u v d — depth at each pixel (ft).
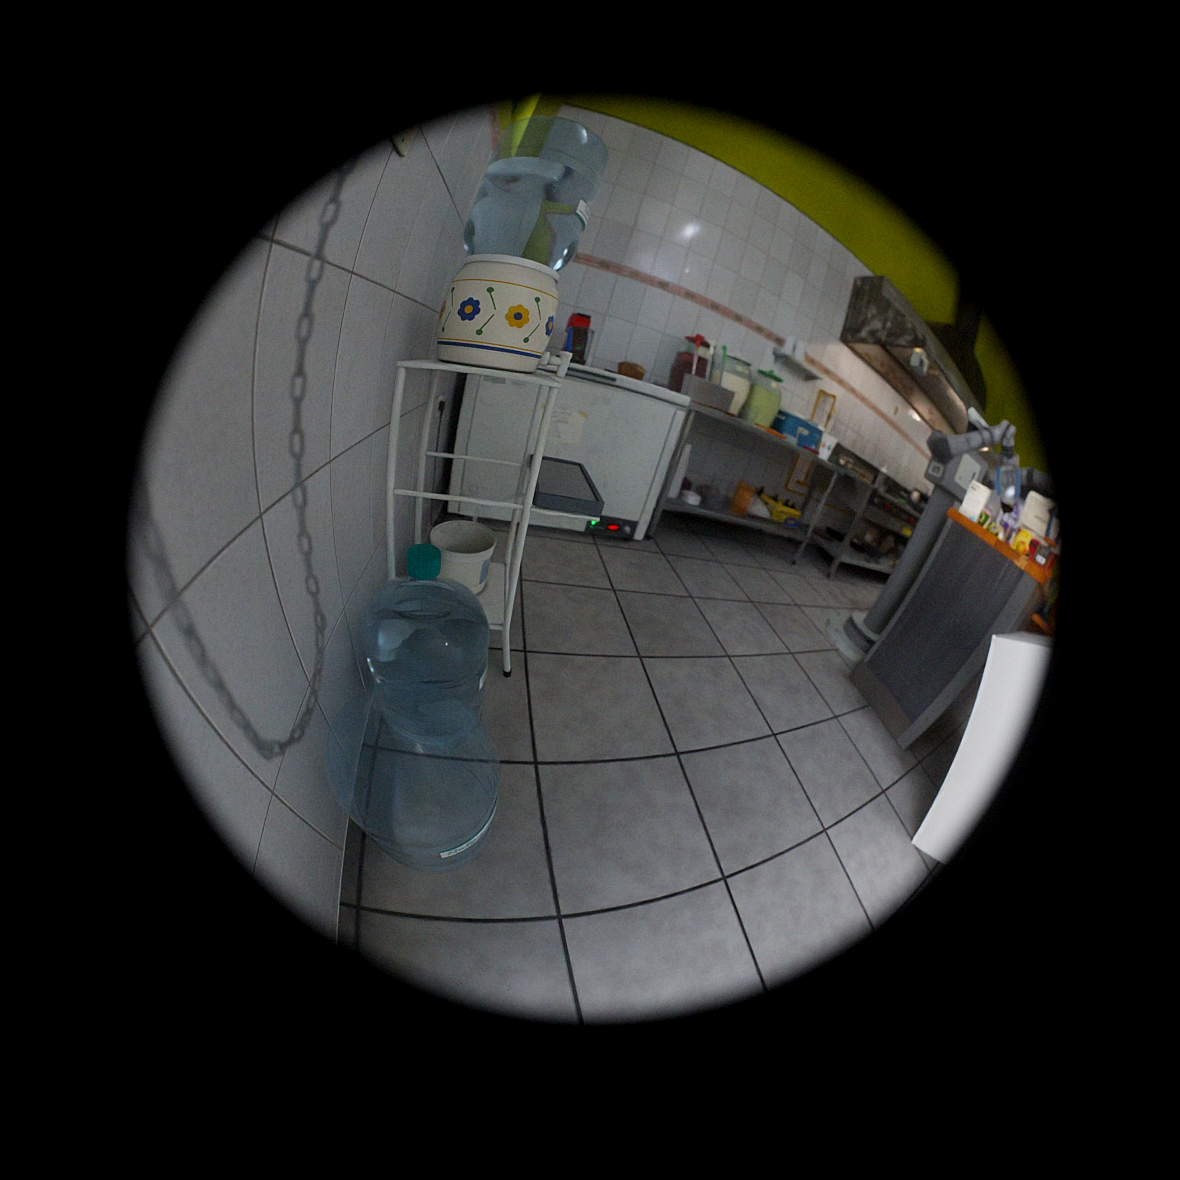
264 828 0.698
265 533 0.971
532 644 3.770
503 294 1.789
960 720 3.870
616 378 4.898
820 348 7.041
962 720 3.874
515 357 2.113
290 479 1.102
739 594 6.006
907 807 2.351
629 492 5.965
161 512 0.415
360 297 1.187
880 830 2.133
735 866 1.936
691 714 3.411
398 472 2.875
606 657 3.893
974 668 2.460
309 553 0.735
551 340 6.276
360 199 0.734
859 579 9.046
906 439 9.047
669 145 3.881
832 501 9.789
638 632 4.421
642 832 2.175
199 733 0.510
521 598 4.405
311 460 1.260
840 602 7.026
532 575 4.902
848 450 8.466
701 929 1.447
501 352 2.033
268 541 0.996
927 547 4.189
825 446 6.645
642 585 5.430
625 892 1.701
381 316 1.523
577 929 1.399
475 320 1.849
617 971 1.143
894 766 2.943
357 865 1.332
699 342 5.791
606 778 2.577
